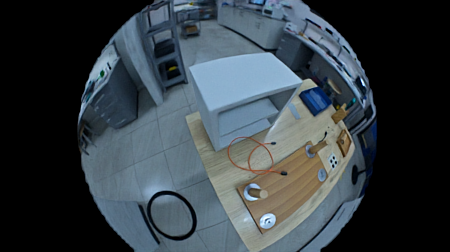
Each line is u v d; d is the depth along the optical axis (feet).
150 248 1.560
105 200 1.242
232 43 7.547
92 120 3.736
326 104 1.892
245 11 5.878
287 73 0.861
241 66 0.842
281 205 1.080
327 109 1.841
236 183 1.239
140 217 2.354
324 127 1.637
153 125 4.222
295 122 1.628
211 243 2.575
